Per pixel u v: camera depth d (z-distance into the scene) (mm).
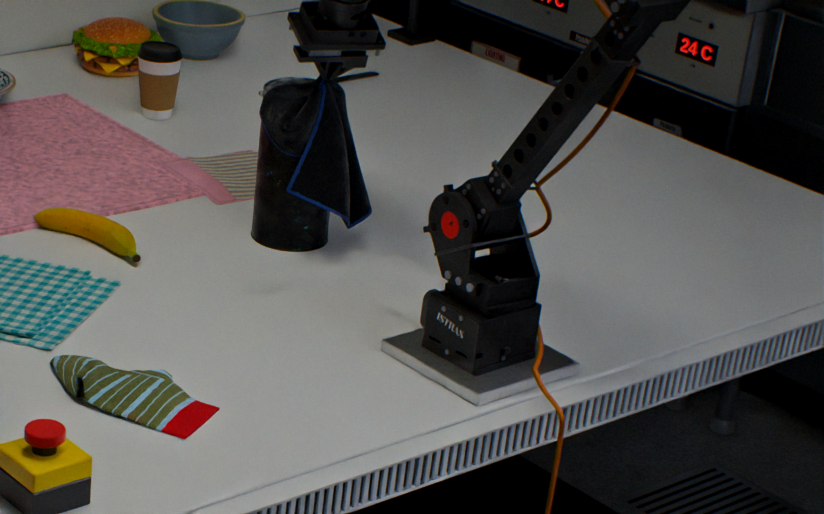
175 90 2901
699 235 2645
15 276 2372
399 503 3262
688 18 3800
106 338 2246
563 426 2143
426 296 2225
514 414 2149
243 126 2915
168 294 2365
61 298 2325
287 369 2205
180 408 2084
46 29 3174
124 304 2331
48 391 2121
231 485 1965
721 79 3772
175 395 2102
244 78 3117
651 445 4010
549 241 2592
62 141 2798
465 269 2171
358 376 2201
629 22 1897
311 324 2315
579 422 2209
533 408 2165
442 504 3268
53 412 2079
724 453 3999
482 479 3352
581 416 2206
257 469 1998
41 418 2065
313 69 3180
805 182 3689
